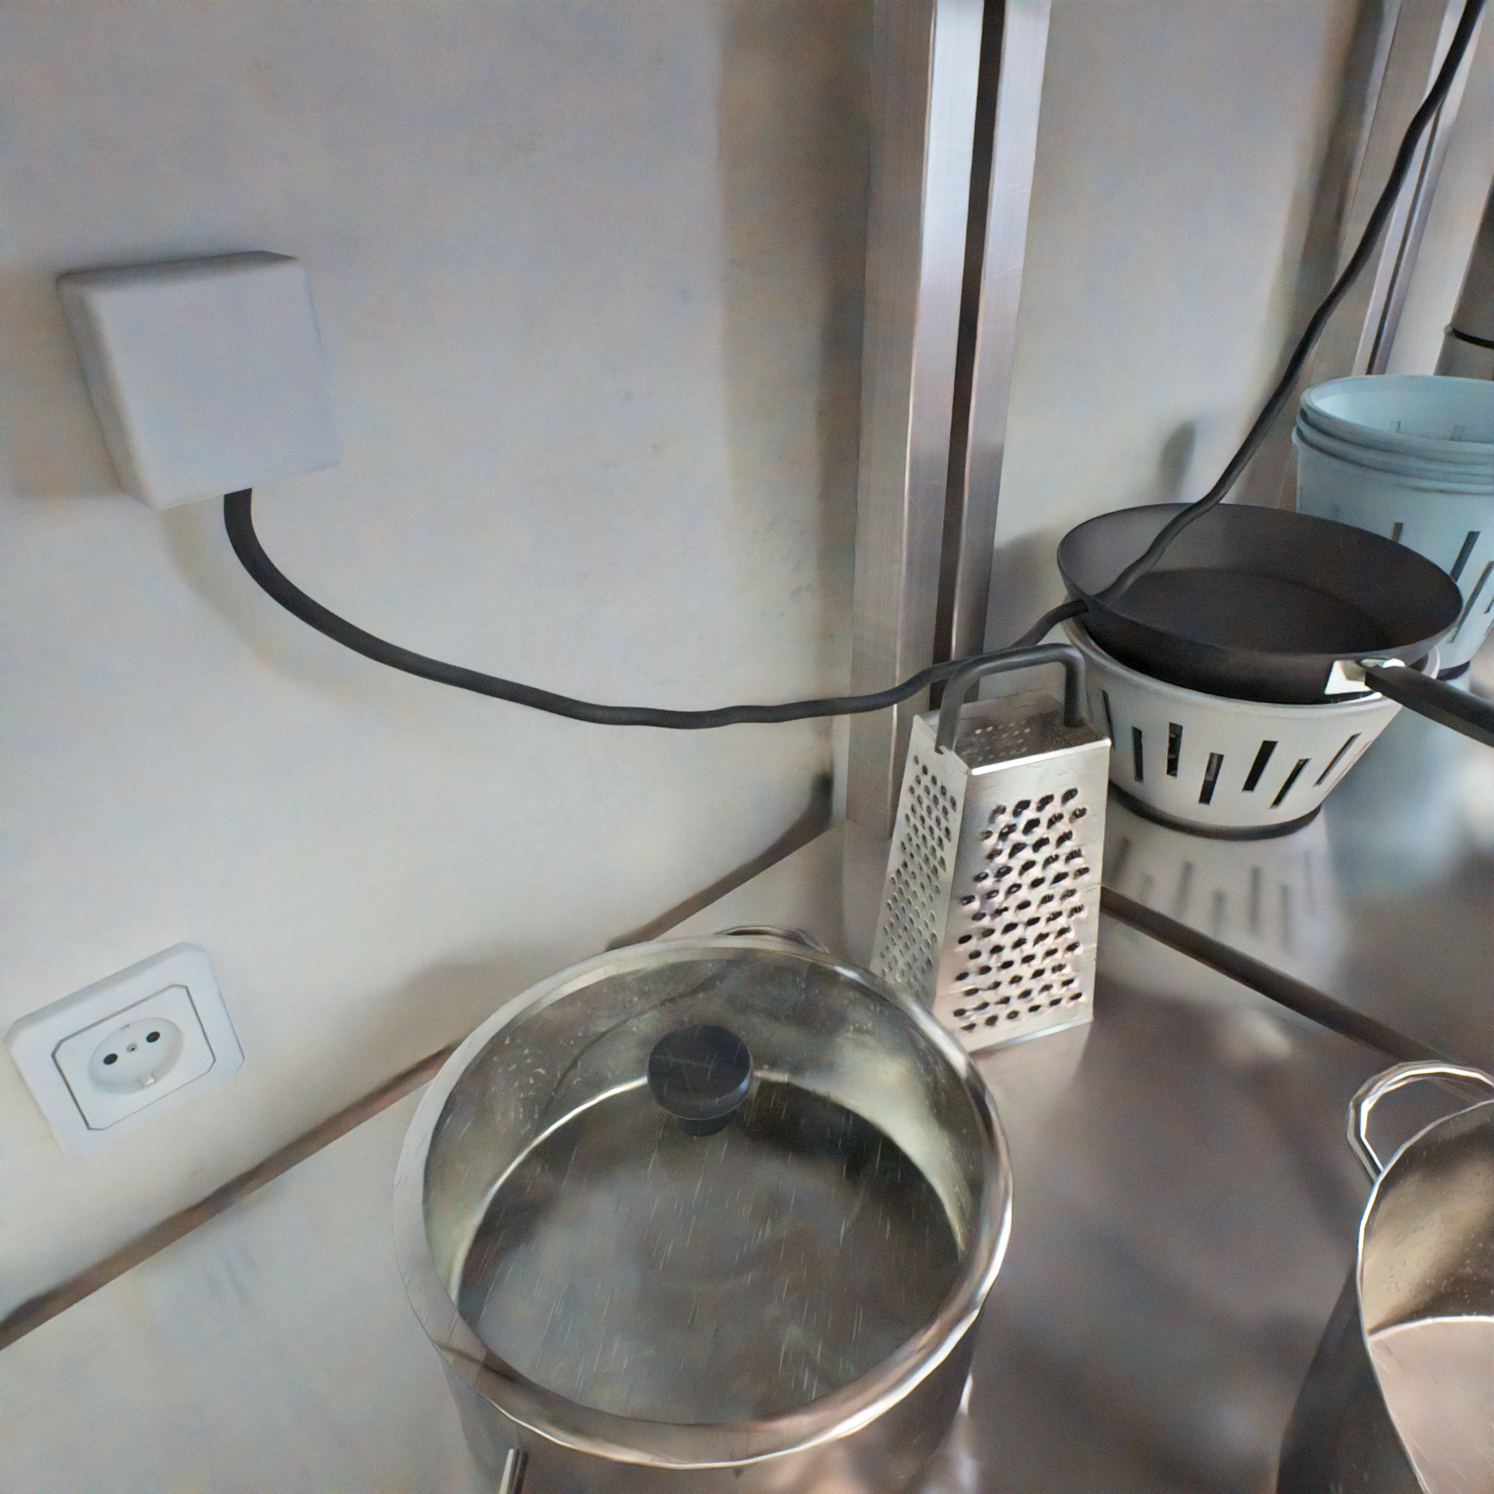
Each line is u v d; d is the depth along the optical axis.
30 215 0.374
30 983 0.470
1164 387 0.988
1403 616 0.767
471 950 0.644
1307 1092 0.583
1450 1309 0.470
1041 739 0.601
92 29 0.368
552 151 0.497
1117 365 0.916
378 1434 0.447
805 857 0.766
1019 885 0.662
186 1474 0.435
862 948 0.686
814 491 0.708
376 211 0.453
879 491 0.664
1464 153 1.295
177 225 0.405
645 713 0.587
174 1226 0.569
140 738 0.465
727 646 0.704
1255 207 0.983
